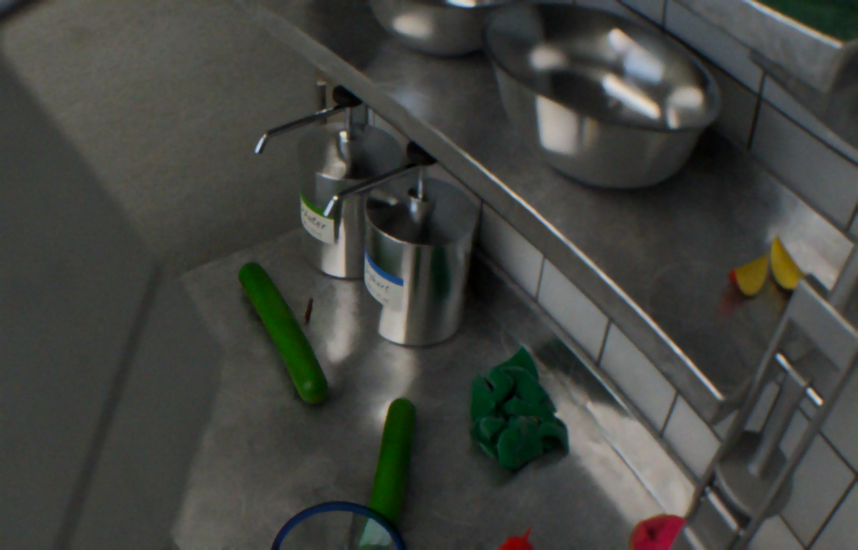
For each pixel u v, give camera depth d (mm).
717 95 685
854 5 401
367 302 1414
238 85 1516
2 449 232
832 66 384
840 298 502
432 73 963
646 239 738
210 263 1593
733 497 649
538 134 758
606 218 764
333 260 1495
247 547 1215
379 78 967
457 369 1350
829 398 529
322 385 1325
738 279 657
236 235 1747
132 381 283
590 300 1175
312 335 1444
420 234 1251
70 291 267
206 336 323
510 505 1179
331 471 1271
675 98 777
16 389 241
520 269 1318
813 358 758
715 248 717
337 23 1068
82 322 269
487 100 914
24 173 261
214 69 1478
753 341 638
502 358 1348
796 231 709
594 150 715
